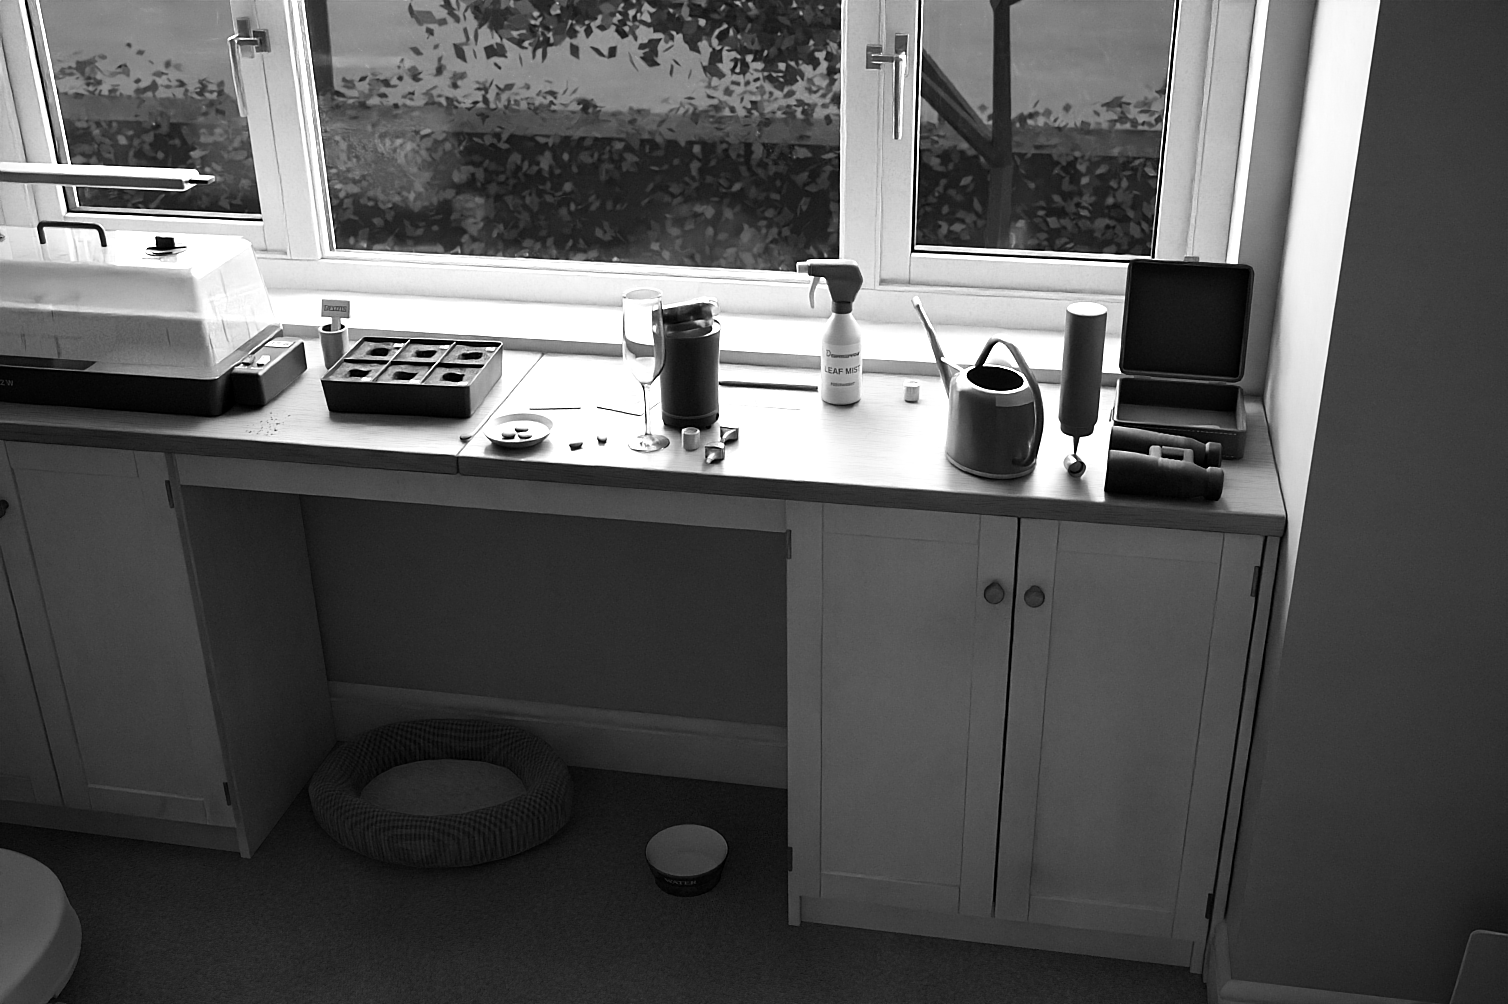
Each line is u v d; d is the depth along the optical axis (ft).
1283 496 6.869
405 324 8.634
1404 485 6.167
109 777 8.688
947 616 7.276
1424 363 5.950
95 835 9.000
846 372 7.669
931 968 7.988
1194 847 7.533
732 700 9.176
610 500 7.393
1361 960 7.152
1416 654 6.461
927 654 7.381
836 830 7.913
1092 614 7.132
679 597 8.945
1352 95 5.865
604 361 8.301
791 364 8.214
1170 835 7.557
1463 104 5.538
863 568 7.251
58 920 7.634
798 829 7.926
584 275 8.809
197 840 8.874
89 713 8.515
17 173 7.662
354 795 8.759
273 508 8.772
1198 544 6.867
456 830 8.507
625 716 9.325
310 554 9.296
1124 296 8.319
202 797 8.620
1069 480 6.984
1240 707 7.243
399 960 8.081
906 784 7.716
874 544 7.188
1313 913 7.092
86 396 7.782
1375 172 5.691
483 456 7.280
